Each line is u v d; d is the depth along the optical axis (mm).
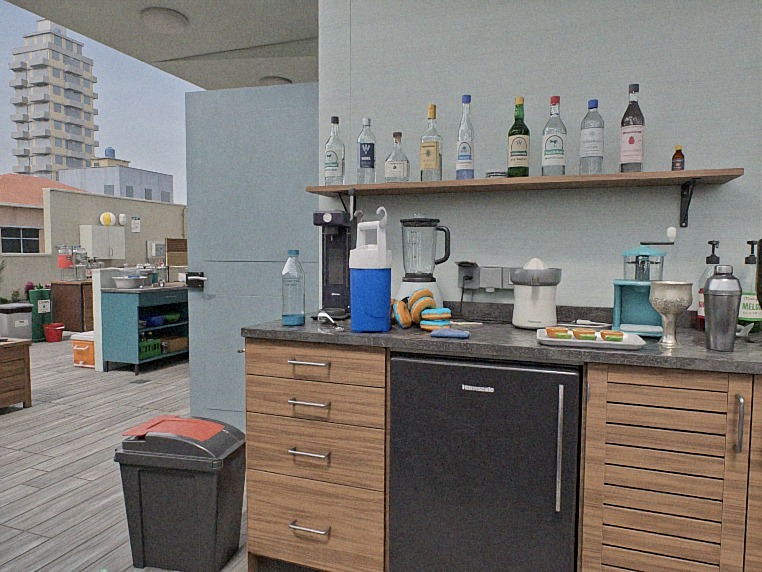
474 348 1488
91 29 3772
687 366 1305
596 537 1421
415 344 1548
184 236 11726
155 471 1861
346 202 2277
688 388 1325
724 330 1380
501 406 1471
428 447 1552
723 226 1796
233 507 1947
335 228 1981
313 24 3666
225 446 1891
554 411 1422
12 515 2280
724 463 1308
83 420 3557
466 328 1775
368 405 1634
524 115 2001
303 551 1746
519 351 1445
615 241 1916
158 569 1900
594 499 1417
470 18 2051
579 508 1451
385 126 2196
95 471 2738
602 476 1407
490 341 1518
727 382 1294
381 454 1628
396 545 1606
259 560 1887
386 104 2189
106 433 3308
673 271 1856
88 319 6826
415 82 2141
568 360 1439
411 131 2158
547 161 1825
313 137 2846
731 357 1304
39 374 4866
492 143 2048
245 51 4105
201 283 3046
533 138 1994
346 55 2239
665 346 1432
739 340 1562
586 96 1922
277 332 1710
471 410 1501
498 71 2025
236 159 2967
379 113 2202
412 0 2126
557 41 1946
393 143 2188
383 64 2184
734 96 1764
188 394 4219
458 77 2080
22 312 6212
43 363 5337
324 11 2263
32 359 5530
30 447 3065
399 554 1604
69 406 3874
